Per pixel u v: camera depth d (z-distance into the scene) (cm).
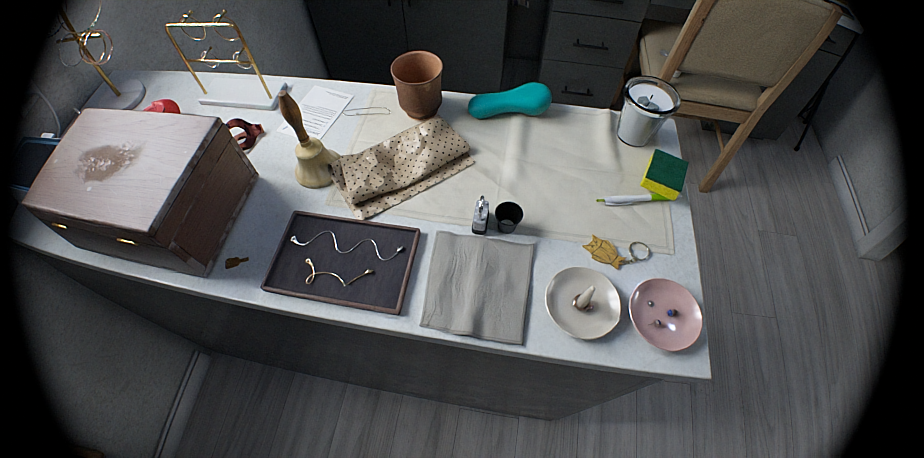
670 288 52.0
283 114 52.9
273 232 58.5
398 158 64.7
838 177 166.2
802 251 151.5
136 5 84.8
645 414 122.5
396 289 52.9
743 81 122.2
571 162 64.5
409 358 70.3
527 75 208.6
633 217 58.8
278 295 53.3
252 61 64.7
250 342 92.6
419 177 62.0
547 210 59.7
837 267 147.0
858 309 136.8
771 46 106.7
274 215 60.1
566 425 121.7
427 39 167.8
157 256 49.9
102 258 56.4
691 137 184.6
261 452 117.9
